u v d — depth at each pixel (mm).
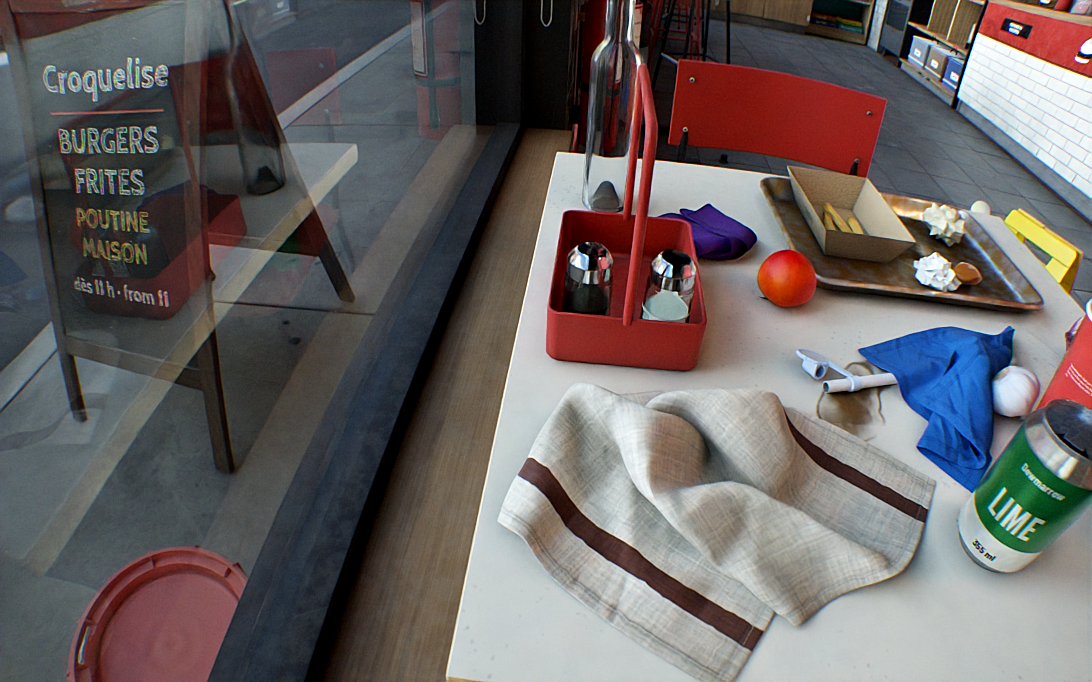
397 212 2216
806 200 676
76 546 1111
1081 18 2690
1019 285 618
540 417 463
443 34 4529
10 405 1411
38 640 946
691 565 370
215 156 1356
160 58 965
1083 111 2670
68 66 1007
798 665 317
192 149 1015
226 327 1698
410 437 659
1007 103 3323
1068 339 509
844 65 4637
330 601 483
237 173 1398
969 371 467
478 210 986
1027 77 3107
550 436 419
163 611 802
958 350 491
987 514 341
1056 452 290
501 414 464
